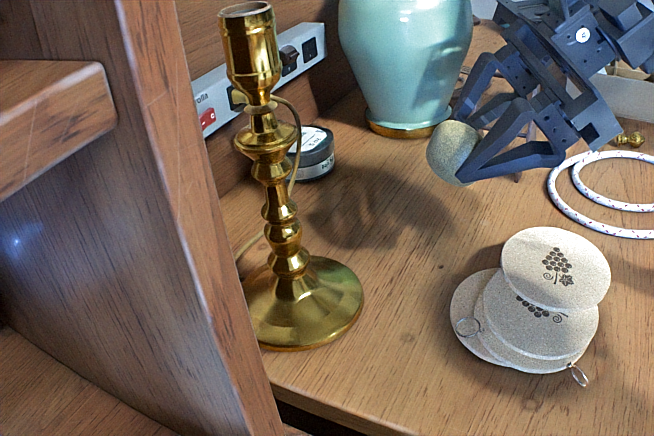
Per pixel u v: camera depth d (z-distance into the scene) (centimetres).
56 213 21.7
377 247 54.7
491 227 55.8
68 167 19.0
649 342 40.8
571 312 42.5
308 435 29.8
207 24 55.9
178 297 20.1
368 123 76.2
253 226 59.6
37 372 34.3
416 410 38.4
